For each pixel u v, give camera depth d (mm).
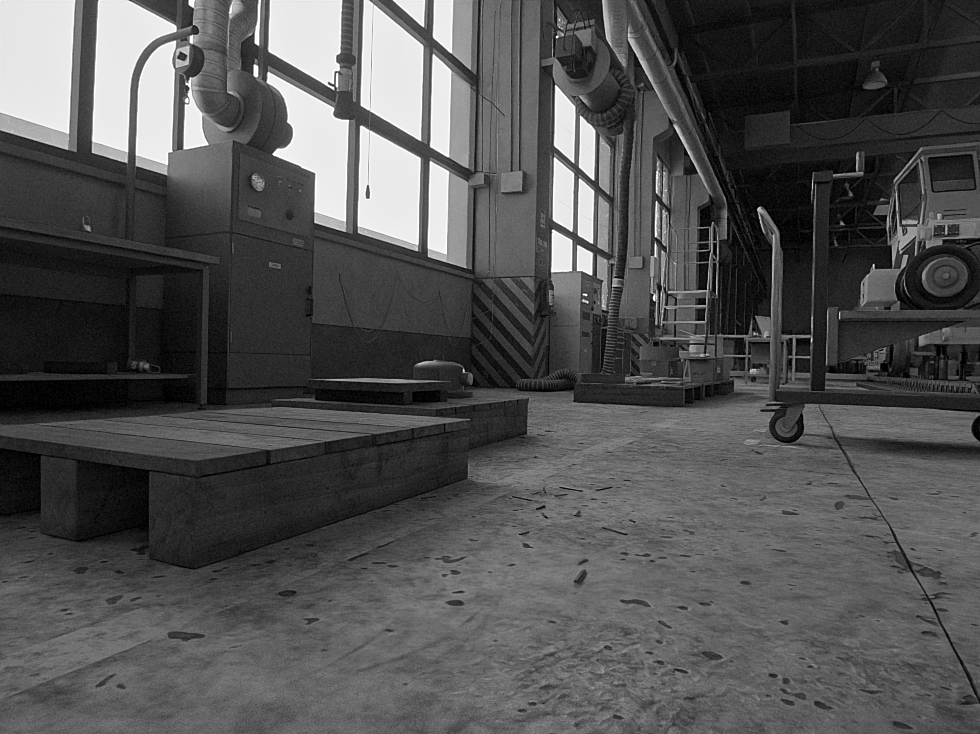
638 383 4834
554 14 9775
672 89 11118
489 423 2210
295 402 2033
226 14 3750
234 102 3832
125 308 3600
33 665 556
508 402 2365
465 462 1533
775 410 2450
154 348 3855
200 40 3675
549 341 9898
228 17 3775
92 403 3514
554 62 6540
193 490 830
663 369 6568
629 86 7030
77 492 937
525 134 7261
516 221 7312
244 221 3702
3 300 3089
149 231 3799
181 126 3822
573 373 6995
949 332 8330
